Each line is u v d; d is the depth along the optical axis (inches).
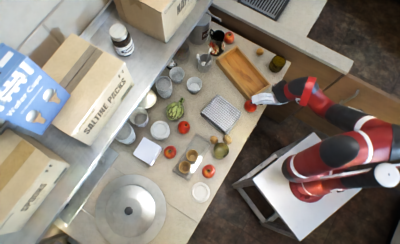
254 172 82.12
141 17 33.28
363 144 28.75
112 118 33.41
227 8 57.43
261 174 57.67
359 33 102.26
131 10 33.18
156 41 36.49
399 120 58.41
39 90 23.18
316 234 82.23
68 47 29.56
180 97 56.97
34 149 27.53
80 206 50.59
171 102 56.65
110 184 51.75
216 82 57.95
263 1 63.21
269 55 59.79
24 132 32.90
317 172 35.63
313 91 42.47
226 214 83.88
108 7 36.48
